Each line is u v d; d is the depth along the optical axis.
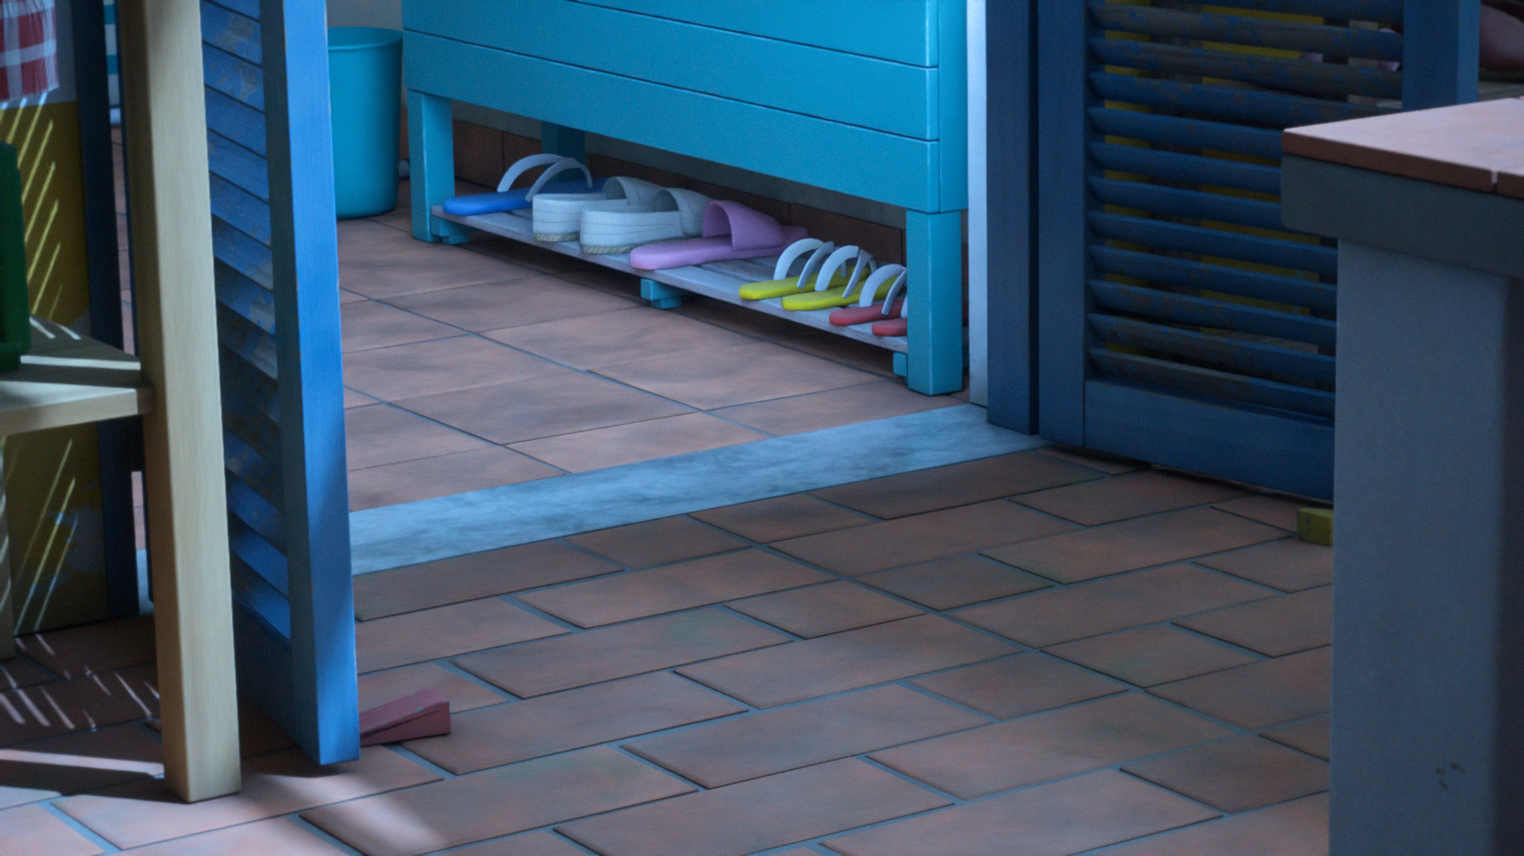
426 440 4.031
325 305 2.887
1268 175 3.665
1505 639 1.879
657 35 4.531
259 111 2.933
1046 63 3.837
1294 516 3.661
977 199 4.083
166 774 2.941
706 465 3.898
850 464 3.890
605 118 4.659
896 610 3.383
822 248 4.470
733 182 4.964
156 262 2.818
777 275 4.506
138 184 2.824
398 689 3.189
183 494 2.863
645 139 4.588
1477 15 3.482
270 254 2.997
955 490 3.784
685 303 4.687
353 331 4.565
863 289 4.353
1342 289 1.930
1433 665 1.914
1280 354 3.690
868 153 4.201
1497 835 1.902
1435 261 1.871
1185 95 3.726
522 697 3.165
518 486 3.831
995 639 3.294
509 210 5.033
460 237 5.084
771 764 2.981
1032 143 3.921
